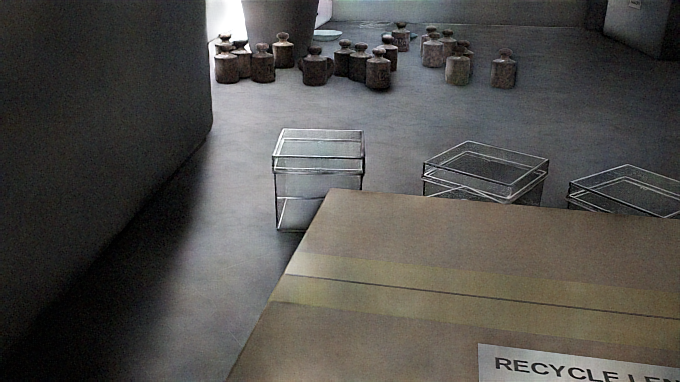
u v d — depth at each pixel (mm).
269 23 1570
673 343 237
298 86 1325
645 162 907
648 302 264
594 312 256
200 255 621
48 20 472
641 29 1830
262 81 1347
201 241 650
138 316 520
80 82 528
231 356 473
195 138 874
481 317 252
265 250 634
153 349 479
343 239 316
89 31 540
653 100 1267
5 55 419
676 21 1662
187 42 818
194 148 887
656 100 1267
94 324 508
